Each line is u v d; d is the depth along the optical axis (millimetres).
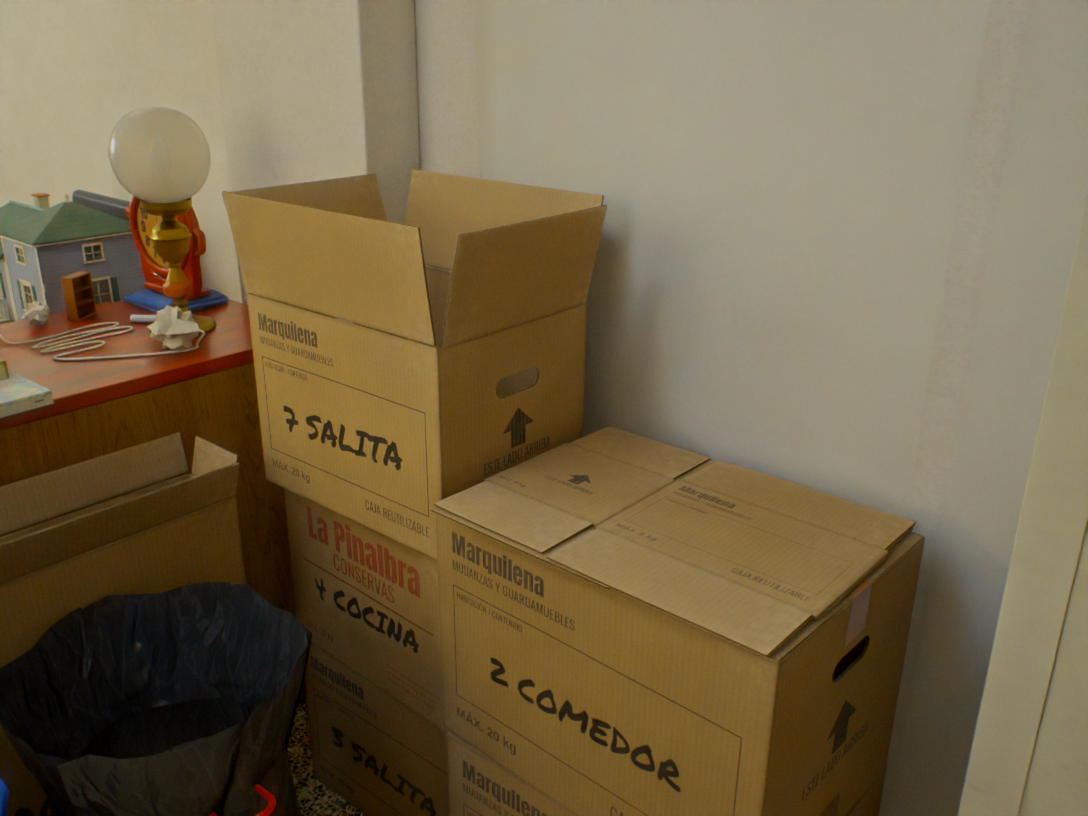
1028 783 1086
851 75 1173
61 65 2459
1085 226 888
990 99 1080
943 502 1242
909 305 1202
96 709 1317
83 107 2443
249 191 1445
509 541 1153
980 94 1086
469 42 1554
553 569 1134
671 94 1341
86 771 1050
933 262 1169
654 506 1231
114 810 1091
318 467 1437
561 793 1237
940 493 1242
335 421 1378
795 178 1255
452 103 1614
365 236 1196
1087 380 927
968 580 1248
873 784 1303
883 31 1135
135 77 2243
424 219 1605
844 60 1174
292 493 1566
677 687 1049
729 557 1114
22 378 1452
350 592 1527
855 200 1211
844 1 1155
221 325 1791
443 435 1244
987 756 1097
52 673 1263
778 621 994
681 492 1270
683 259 1400
